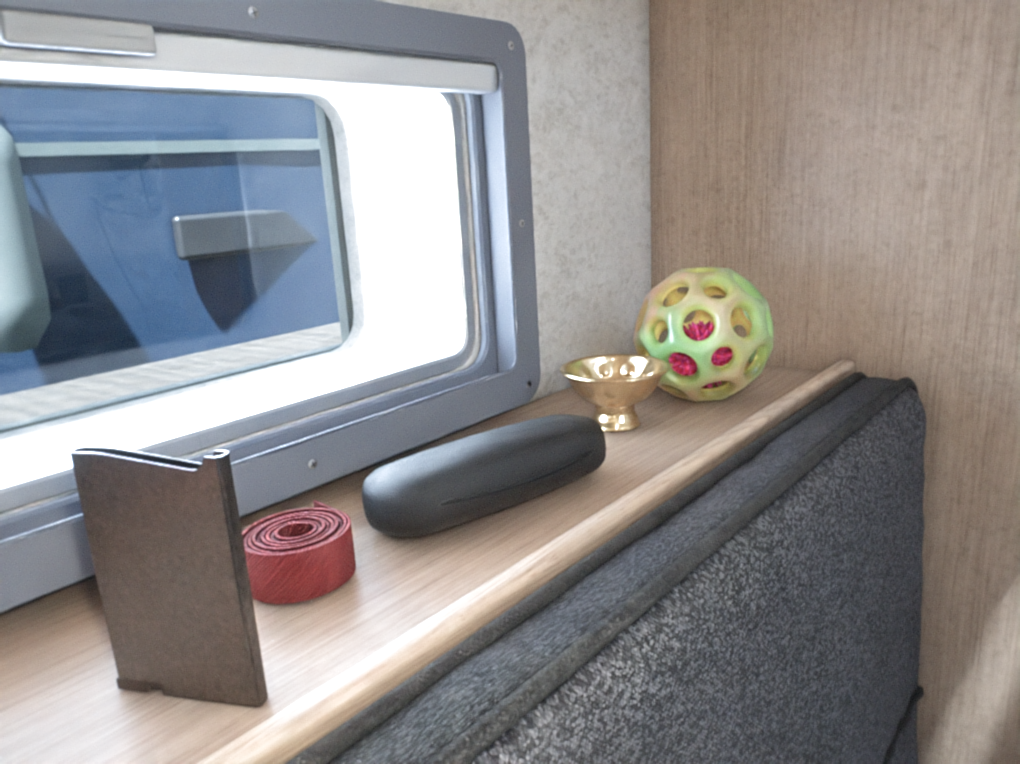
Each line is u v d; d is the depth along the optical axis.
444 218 0.597
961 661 0.682
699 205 0.738
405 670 0.294
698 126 0.720
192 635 0.287
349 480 0.506
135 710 0.292
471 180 0.571
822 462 0.477
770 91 0.672
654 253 0.781
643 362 0.599
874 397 0.585
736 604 0.367
